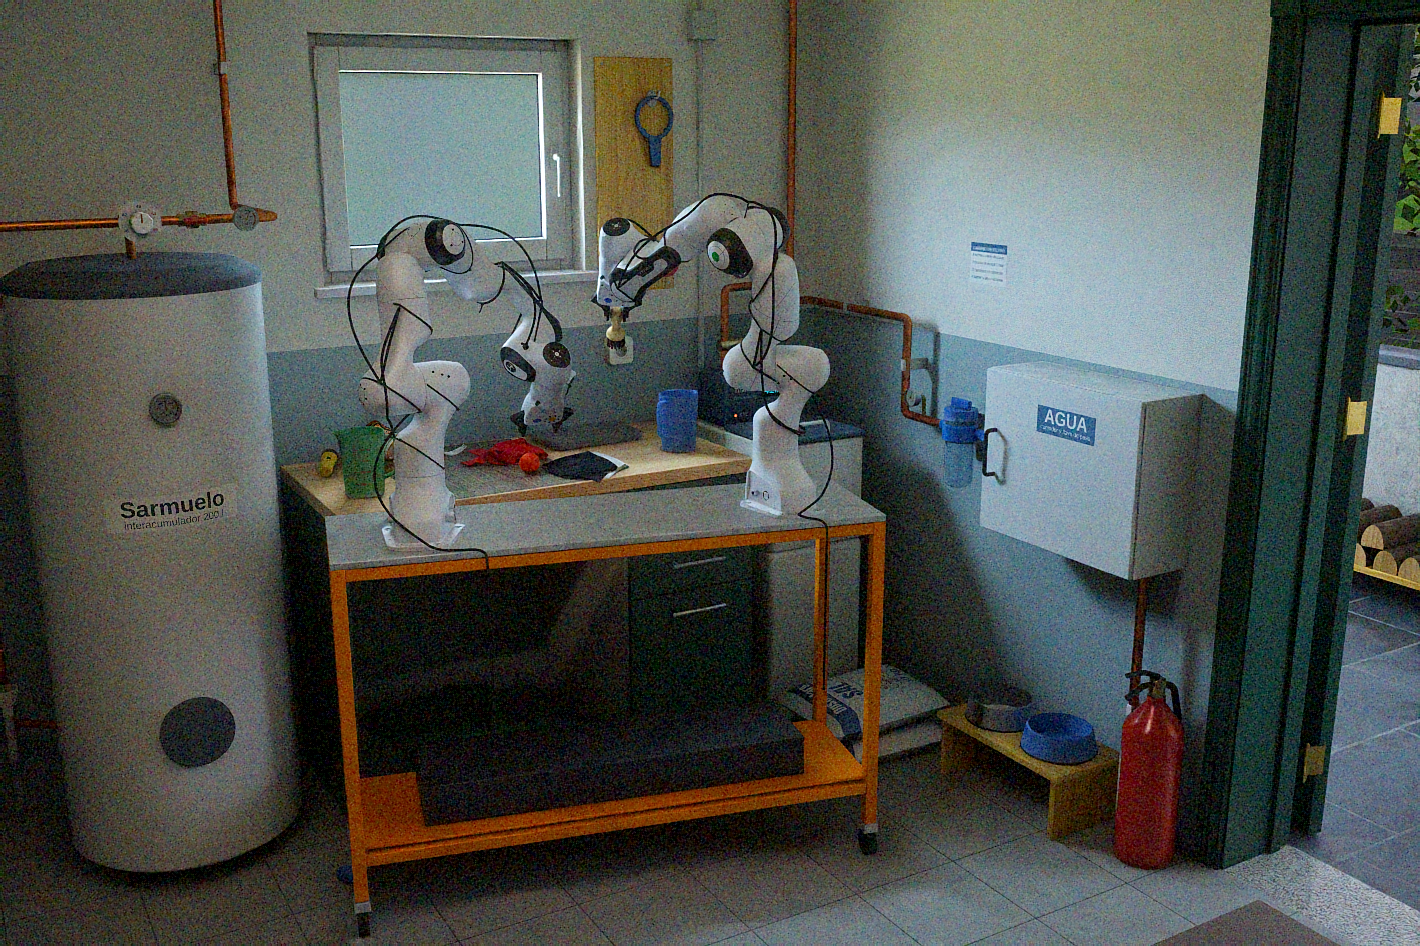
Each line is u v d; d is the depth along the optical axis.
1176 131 3.239
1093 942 3.101
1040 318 3.712
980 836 3.567
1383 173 3.145
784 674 4.201
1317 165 3.018
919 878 3.370
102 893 3.301
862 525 3.248
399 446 3.044
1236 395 3.186
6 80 3.294
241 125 3.589
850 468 4.164
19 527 3.521
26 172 3.358
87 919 3.192
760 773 3.404
